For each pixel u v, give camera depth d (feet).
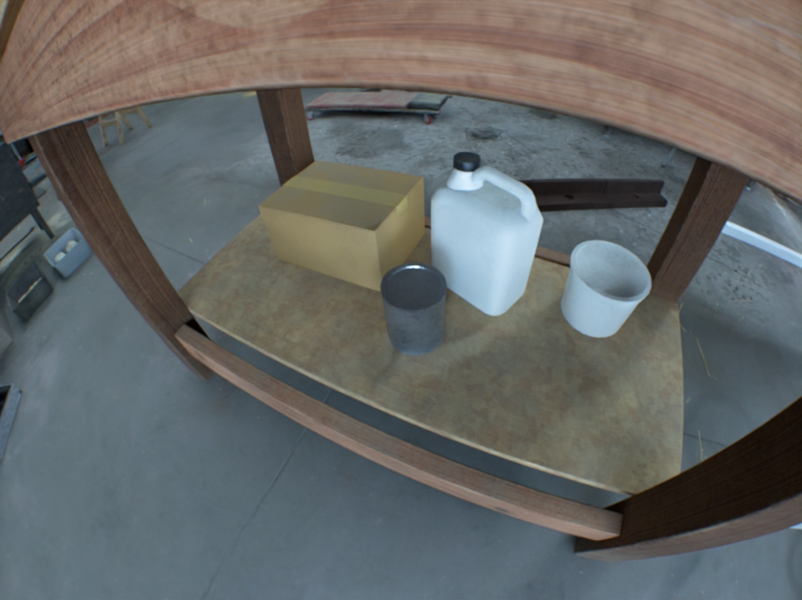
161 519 1.853
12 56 0.317
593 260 1.993
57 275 3.825
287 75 0.201
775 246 2.806
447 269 2.243
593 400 1.803
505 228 1.728
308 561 1.797
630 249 3.774
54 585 1.194
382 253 2.181
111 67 0.251
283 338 2.144
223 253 2.750
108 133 9.983
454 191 1.899
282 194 2.348
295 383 2.712
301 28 0.171
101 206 1.450
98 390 2.547
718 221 1.709
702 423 2.281
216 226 4.279
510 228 1.724
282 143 2.830
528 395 1.852
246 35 0.185
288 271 2.563
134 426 2.345
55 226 5.001
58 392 2.470
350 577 1.742
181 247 4.016
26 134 0.587
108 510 1.801
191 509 1.947
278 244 2.507
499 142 5.746
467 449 2.340
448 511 2.046
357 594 1.667
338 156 5.472
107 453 2.134
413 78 0.175
